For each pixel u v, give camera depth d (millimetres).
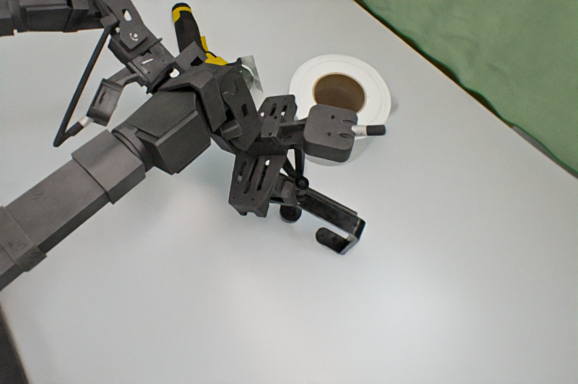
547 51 584
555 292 576
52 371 528
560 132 642
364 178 653
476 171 659
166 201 634
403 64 761
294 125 392
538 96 629
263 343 542
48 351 538
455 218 622
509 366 534
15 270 271
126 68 479
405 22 771
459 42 702
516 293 573
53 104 718
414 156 671
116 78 472
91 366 530
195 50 440
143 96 727
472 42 682
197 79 331
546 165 664
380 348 540
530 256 597
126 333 548
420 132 693
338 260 592
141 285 576
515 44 617
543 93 620
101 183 300
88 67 440
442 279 581
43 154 672
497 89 690
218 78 355
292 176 521
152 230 613
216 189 643
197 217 622
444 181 651
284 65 760
